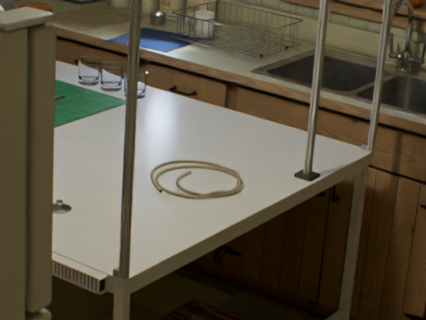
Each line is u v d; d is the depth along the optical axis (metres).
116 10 4.955
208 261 4.640
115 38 4.515
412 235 3.926
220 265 4.607
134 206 3.201
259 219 3.267
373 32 4.488
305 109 4.057
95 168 3.455
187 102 4.126
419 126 3.772
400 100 4.312
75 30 4.600
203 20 4.408
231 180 3.436
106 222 3.085
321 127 4.036
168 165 3.519
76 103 4.024
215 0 4.779
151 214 3.157
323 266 4.186
